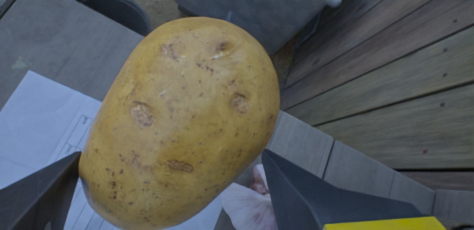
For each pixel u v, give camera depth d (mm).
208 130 97
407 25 612
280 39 983
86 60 226
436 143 415
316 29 1190
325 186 105
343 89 741
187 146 98
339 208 91
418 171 434
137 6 926
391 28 664
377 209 92
